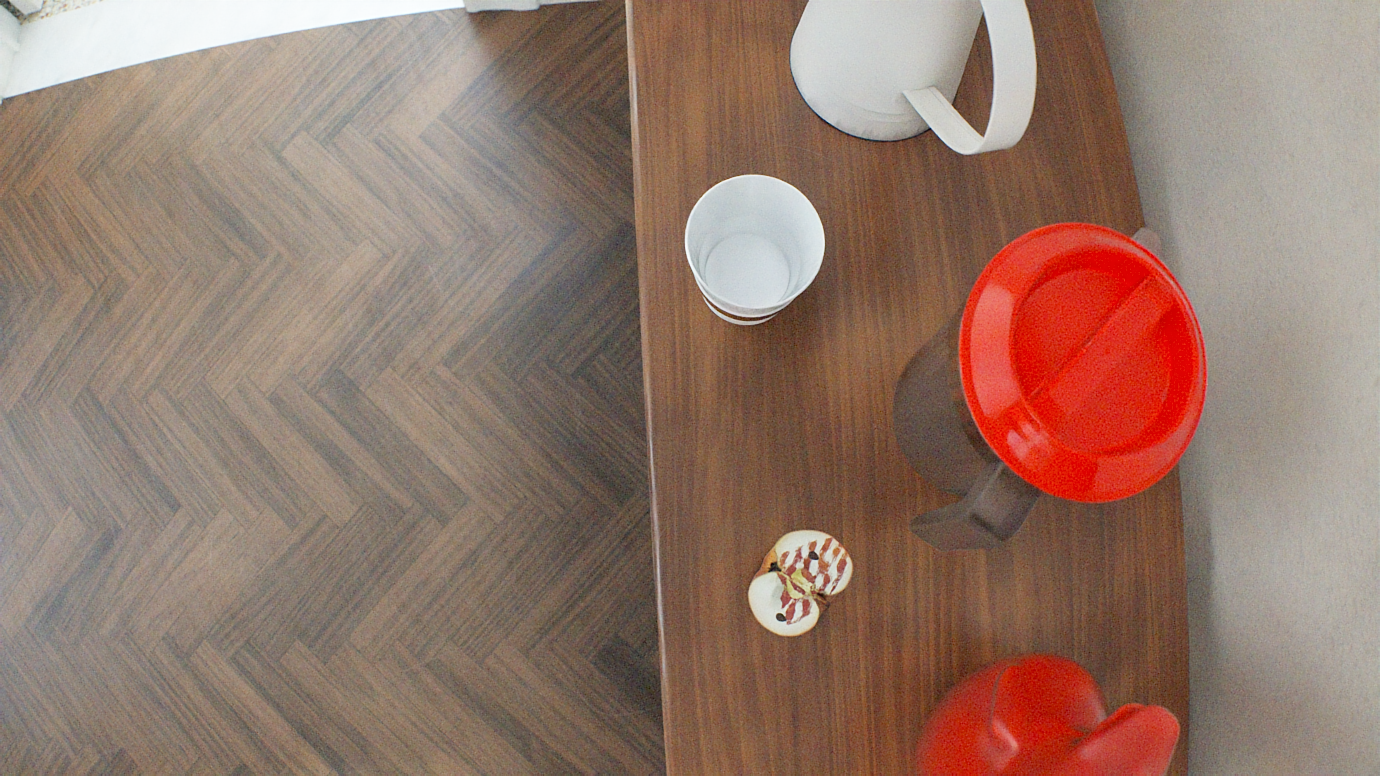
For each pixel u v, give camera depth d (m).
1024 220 0.699
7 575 1.126
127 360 1.184
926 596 0.650
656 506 0.662
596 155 1.232
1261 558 0.596
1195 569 0.699
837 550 0.620
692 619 0.648
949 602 0.649
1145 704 0.634
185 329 1.191
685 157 0.707
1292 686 0.540
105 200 1.226
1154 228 0.751
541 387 1.178
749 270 0.685
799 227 0.630
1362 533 0.472
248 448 1.163
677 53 0.722
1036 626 0.646
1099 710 0.492
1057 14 0.733
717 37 0.725
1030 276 0.445
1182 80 0.667
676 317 0.685
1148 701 0.634
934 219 0.699
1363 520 0.472
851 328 0.684
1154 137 0.731
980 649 0.643
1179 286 0.468
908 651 0.644
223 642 1.118
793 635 0.610
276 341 1.188
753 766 0.629
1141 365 0.459
